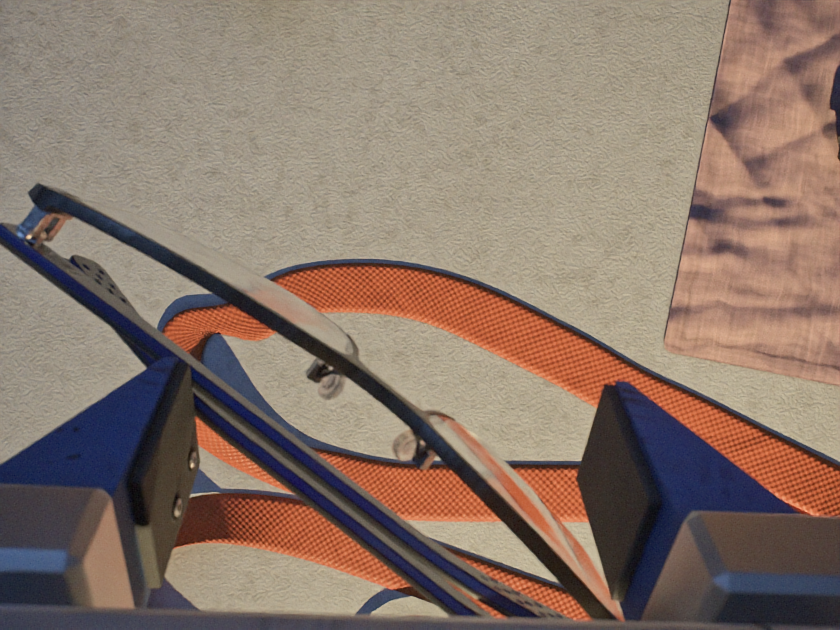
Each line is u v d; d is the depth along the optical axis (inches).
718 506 3.78
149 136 12.01
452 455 4.26
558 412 12.13
